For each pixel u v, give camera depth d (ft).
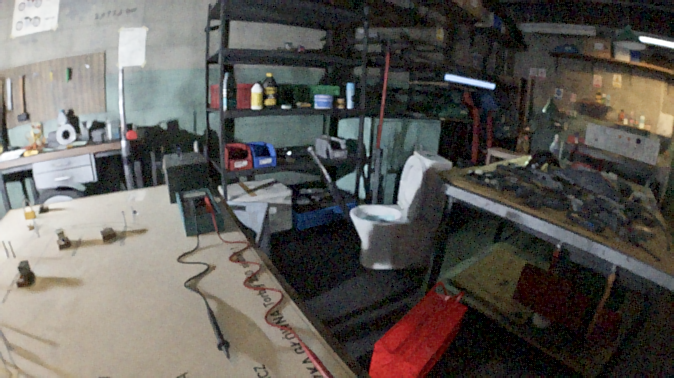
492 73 14.189
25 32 3.672
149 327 1.023
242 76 7.408
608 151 8.424
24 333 0.725
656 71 7.521
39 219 1.754
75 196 4.715
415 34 10.294
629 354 2.767
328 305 4.943
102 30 4.954
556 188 4.063
